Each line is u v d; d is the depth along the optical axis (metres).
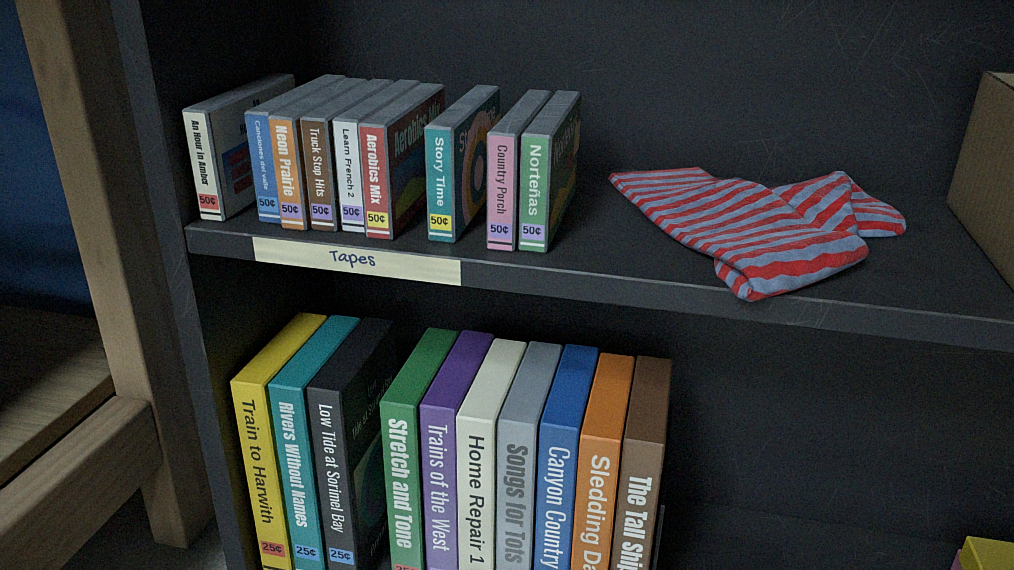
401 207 0.468
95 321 0.768
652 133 0.575
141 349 0.663
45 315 0.777
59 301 0.795
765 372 0.640
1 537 0.541
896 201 0.536
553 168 0.435
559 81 0.573
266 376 0.544
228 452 0.557
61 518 0.595
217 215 0.479
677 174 0.559
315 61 0.610
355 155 0.446
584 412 0.522
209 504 0.796
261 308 0.579
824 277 0.412
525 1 0.554
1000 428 0.615
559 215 0.479
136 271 0.645
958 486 0.646
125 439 0.657
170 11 0.440
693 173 0.561
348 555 0.599
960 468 0.639
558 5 0.550
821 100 0.538
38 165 0.725
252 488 0.581
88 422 0.654
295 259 0.465
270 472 0.569
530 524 0.538
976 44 0.502
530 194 0.433
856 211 0.483
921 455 0.641
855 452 0.654
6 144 0.722
